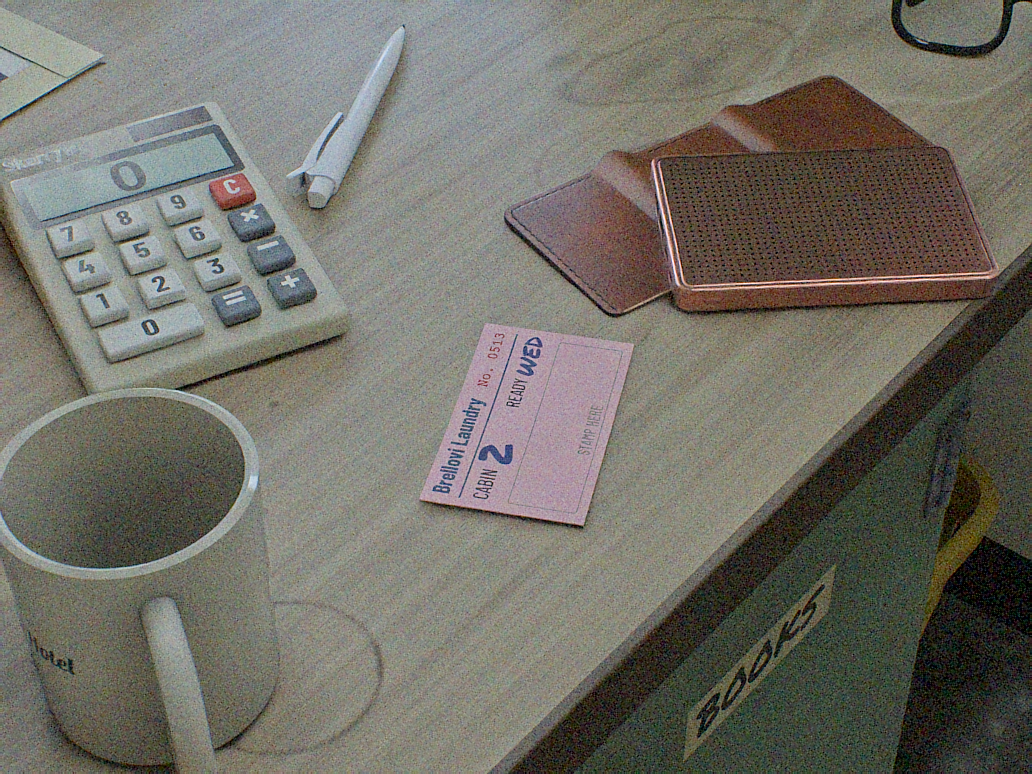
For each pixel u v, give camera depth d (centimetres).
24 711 60.9
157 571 53.0
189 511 61.4
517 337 74.1
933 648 181.0
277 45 90.6
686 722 76.6
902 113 85.7
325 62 89.4
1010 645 181.1
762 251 76.1
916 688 177.4
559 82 88.0
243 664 58.0
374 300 76.2
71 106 86.9
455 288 76.7
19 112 86.5
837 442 69.7
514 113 86.1
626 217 79.4
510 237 79.2
